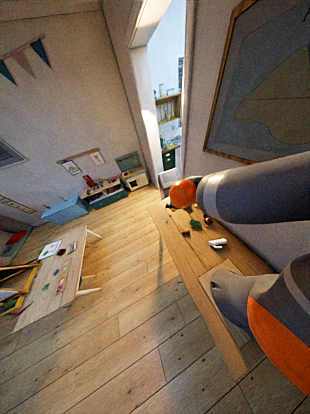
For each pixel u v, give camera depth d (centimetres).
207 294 51.7
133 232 172.8
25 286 101.8
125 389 74.4
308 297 13.4
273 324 19.0
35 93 122.5
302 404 59.1
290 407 59.2
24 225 228.4
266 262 57.8
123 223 192.1
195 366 75.0
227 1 30.4
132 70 101.6
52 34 103.7
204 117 53.9
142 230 171.8
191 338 84.3
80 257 111.2
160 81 162.5
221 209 17.8
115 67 134.5
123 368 80.9
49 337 102.7
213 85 43.5
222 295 44.0
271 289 20.7
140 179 244.5
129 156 220.8
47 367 89.3
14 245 207.1
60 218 213.4
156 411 66.5
